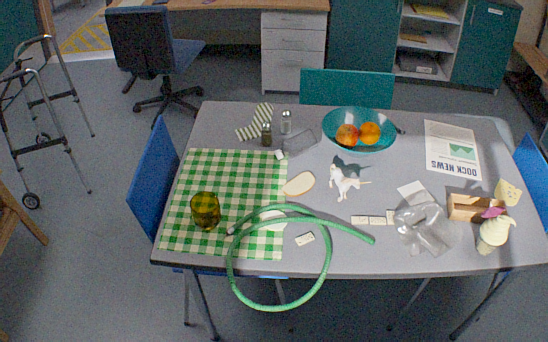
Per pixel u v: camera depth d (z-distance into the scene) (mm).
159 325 1506
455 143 1297
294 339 1488
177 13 2913
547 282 1600
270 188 1133
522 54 2688
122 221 1928
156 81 2976
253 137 1297
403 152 1260
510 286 1616
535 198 1167
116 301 1573
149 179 1151
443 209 1074
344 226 1008
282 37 2471
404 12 2604
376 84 1551
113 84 2967
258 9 2879
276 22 2397
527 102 2786
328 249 950
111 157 2300
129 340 1434
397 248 976
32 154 2313
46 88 2984
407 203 1093
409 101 2807
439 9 2734
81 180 1994
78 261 1715
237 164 1205
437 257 949
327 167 1202
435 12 2662
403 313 1420
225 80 2968
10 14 2569
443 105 2791
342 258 956
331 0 2601
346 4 2542
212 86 2903
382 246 982
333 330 1518
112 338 1429
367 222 1033
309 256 961
